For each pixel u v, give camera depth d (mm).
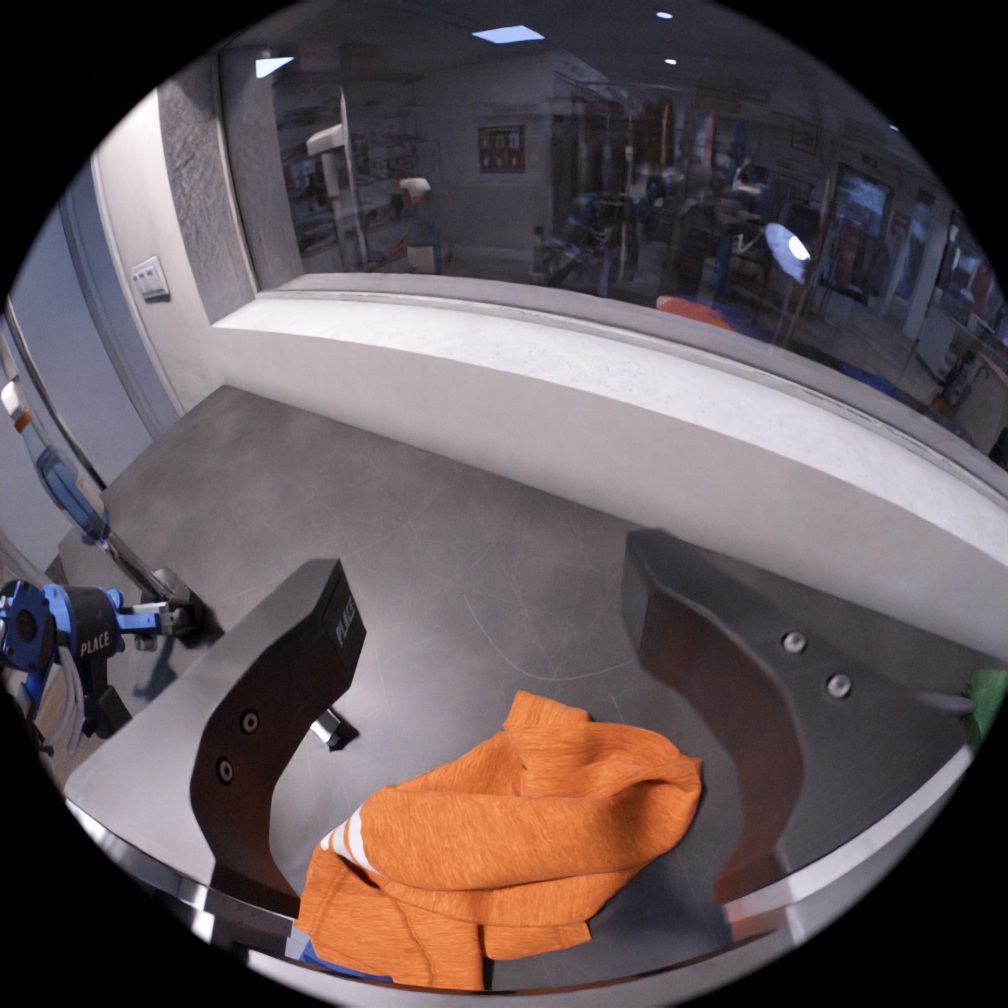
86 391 1118
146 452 511
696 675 70
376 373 421
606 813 188
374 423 488
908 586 253
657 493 353
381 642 310
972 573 194
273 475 452
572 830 183
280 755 63
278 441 498
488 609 331
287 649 69
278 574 354
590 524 389
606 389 317
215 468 468
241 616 321
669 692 273
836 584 306
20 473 847
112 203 407
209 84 255
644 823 195
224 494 432
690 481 325
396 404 442
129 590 330
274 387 553
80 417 1126
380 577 353
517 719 261
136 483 458
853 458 259
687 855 183
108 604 185
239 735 54
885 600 280
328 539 384
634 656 296
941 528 202
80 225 726
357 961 121
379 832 187
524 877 168
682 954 122
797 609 308
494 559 365
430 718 268
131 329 1265
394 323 427
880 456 261
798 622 57
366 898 161
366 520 400
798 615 303
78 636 144
